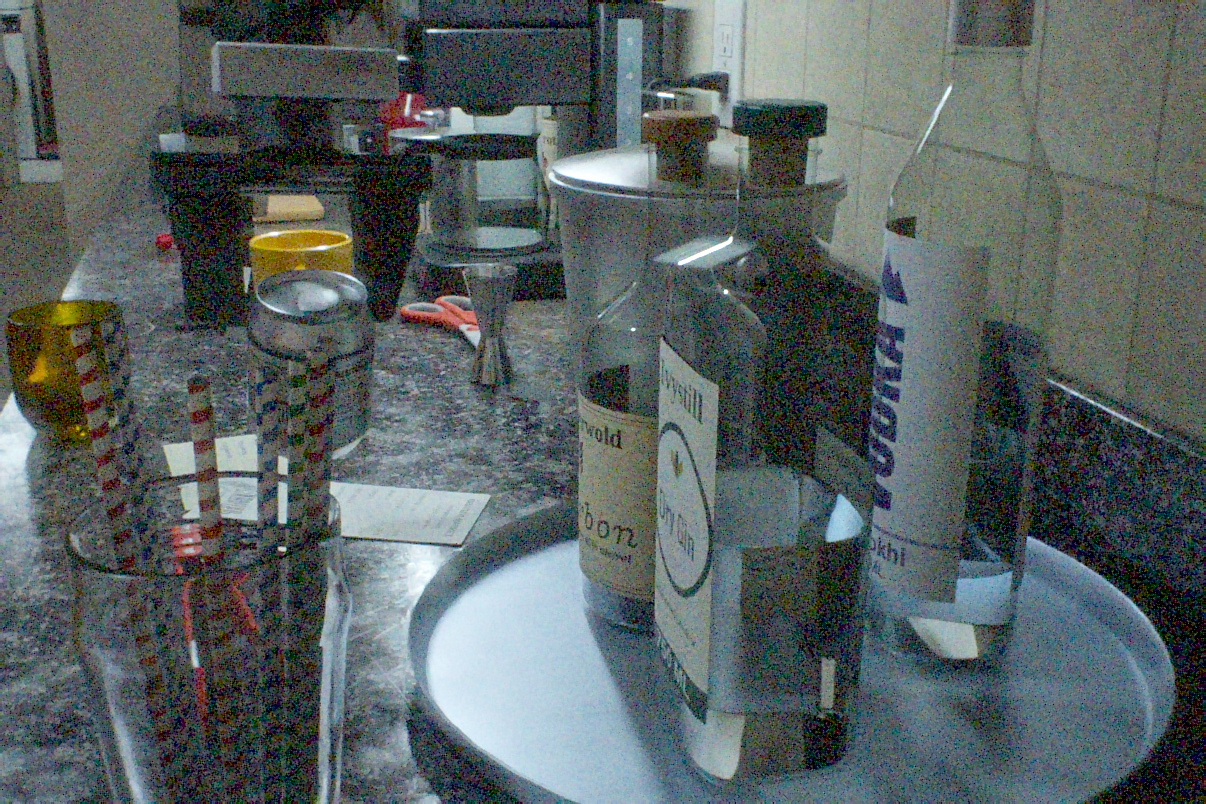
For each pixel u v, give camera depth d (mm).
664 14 1358
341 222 1710
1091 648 631
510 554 724
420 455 886
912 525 594
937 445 578
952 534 588
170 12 3187
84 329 398
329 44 717
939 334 564
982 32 542
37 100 9159
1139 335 663
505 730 559
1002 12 538
